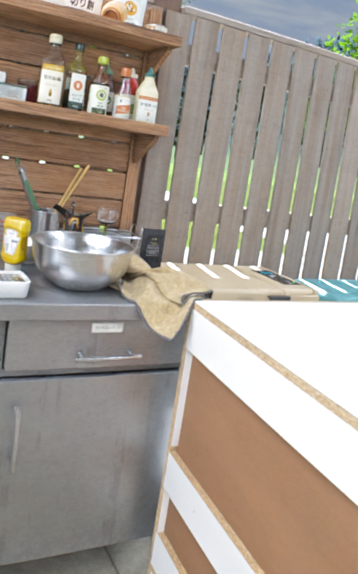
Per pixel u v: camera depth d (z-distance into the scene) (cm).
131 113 178.3
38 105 151.1
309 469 84.3
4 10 151.2
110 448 130.0
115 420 129.4
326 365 93.6
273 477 92.6
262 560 92.4
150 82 171.6
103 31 162.3
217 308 121.0
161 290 131.2
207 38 201.5
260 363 97.2
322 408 80.6
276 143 224.2
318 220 242.0
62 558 143.9
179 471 122.2
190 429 123.3
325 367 92.5
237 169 217.0
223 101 209.0
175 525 125.1
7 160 169.4
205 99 205.1
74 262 119.3
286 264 237.0
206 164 209.7
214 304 124.1
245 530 98.4
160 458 137.6
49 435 121.7
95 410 126.4
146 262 161.3
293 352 98.2
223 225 217.9
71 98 160.8
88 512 129.9
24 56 166.8
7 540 120.6
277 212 230.1
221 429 110.7
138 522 137.6
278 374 91.8
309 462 84.5
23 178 160.2
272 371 93.5
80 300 120.1
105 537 133.4
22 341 115.4
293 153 229.3
